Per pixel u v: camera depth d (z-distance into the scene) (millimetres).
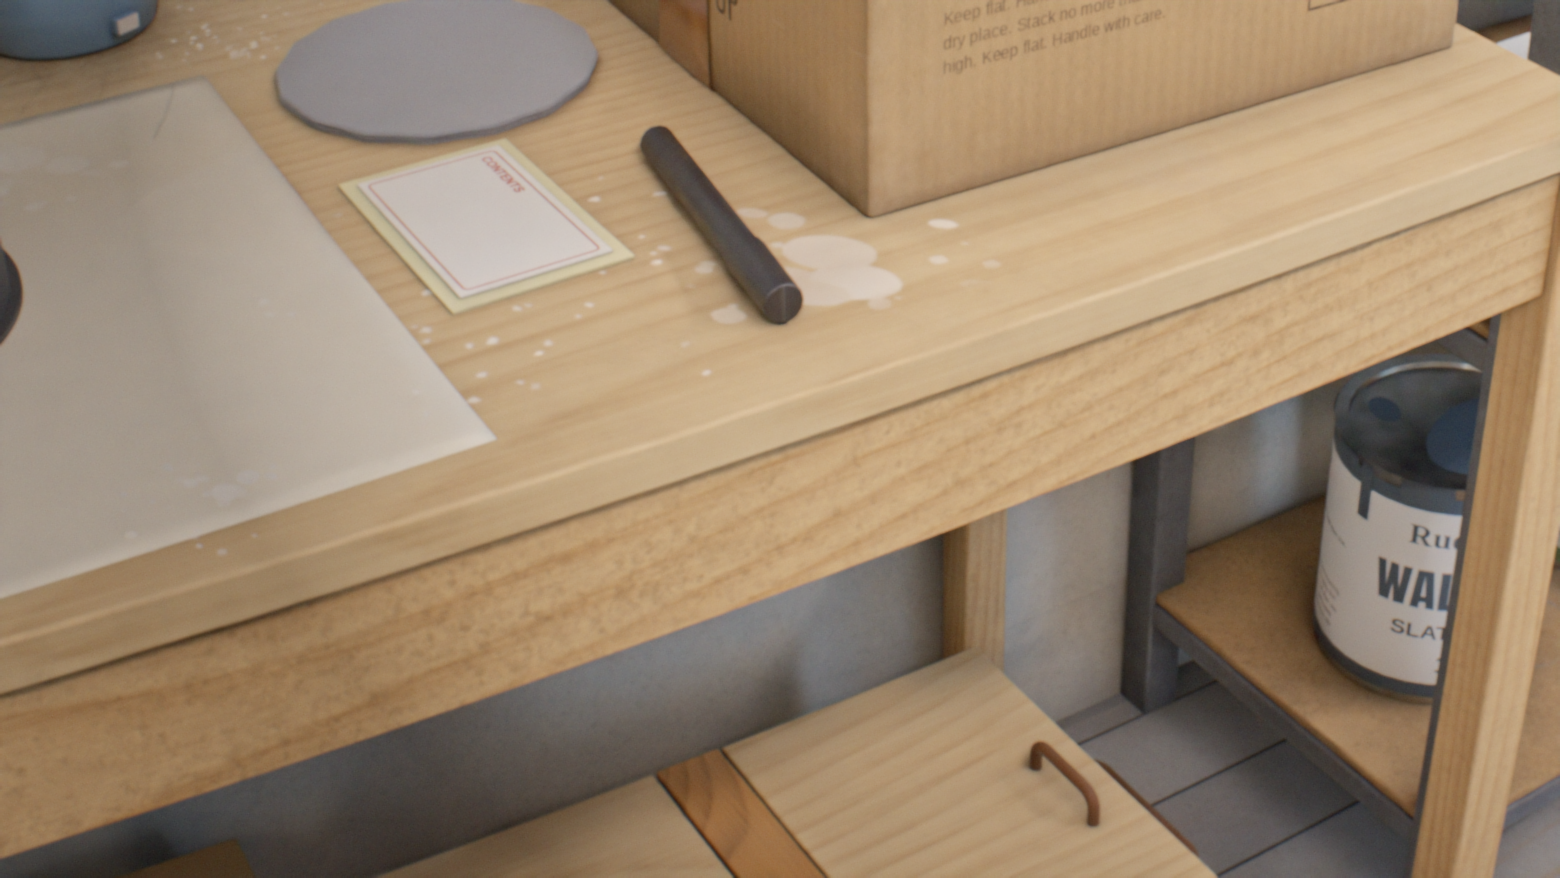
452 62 916
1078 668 1645
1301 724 1500
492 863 1190
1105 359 813
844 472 751
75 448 649
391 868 1299
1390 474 1454
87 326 714
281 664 631
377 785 1270
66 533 609
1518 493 1015
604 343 738
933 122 832
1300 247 851
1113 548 1620
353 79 894
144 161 826
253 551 614
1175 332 832
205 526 622
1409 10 980
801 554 752
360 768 1258
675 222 818
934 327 764
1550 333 980
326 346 719
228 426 670
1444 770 1101
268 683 630
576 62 925
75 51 901
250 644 622
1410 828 1419
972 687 1376
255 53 924
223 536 619
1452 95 963
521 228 799
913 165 833
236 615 609
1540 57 1184
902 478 770
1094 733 1639
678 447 694
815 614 1455
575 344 736
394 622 653
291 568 616
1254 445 1682
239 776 634
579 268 779
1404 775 1446
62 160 820
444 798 1305
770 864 1213
